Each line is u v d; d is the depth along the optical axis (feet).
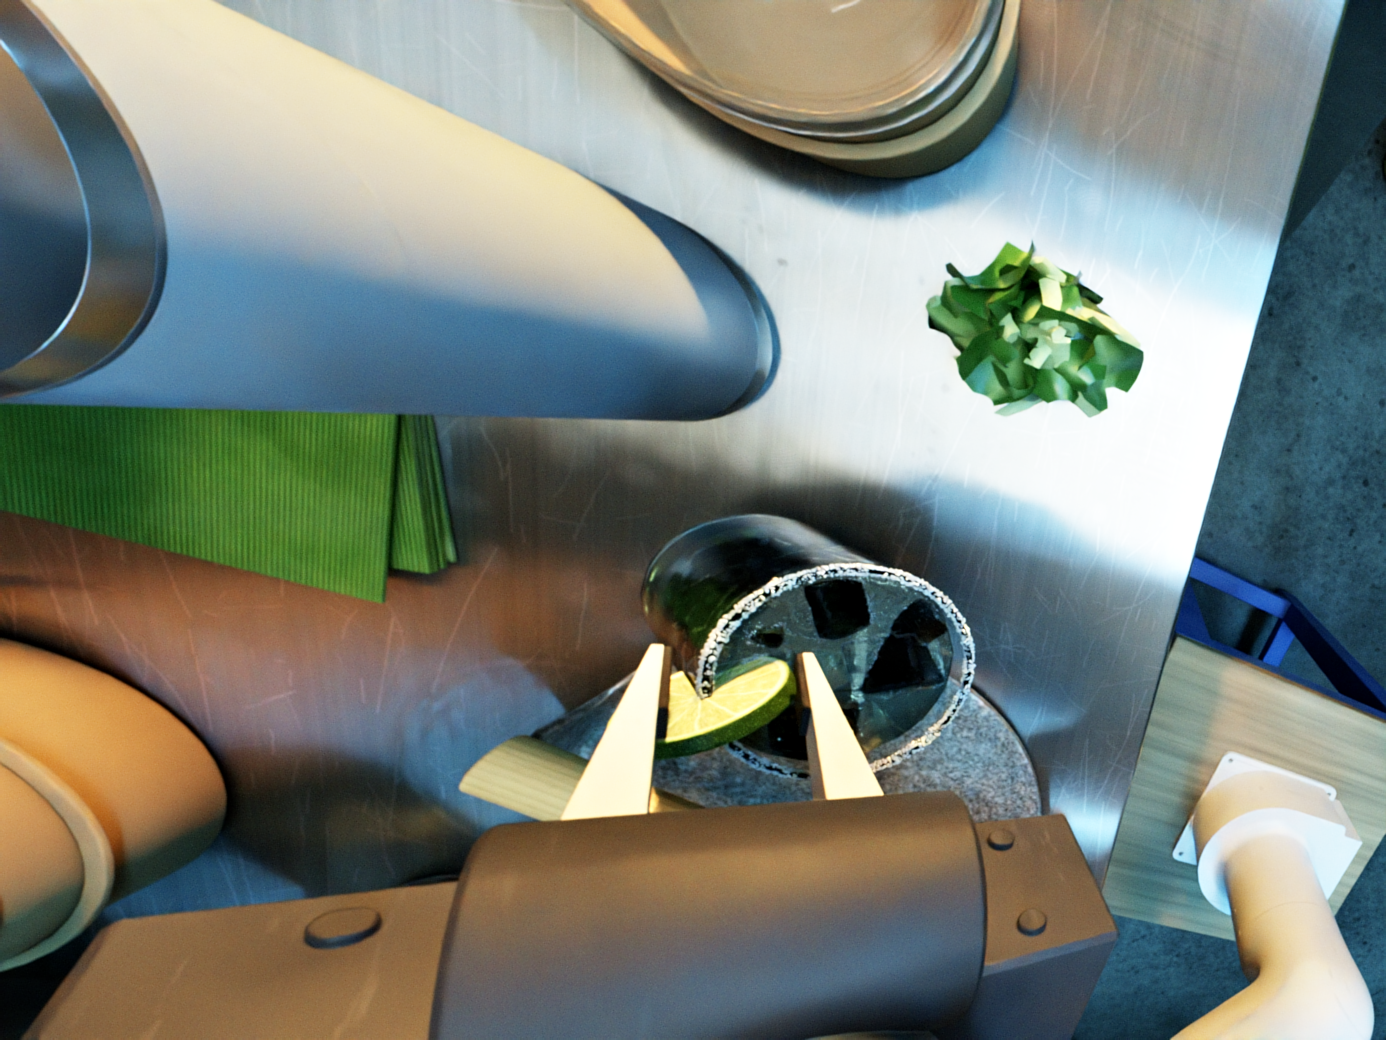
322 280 0.400
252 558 0.823
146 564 0.828
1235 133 0.966
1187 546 1.173
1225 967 5.336
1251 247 1.026
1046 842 0.532
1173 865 2.099
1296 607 3.725
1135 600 1.184
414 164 0.454
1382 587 4.437
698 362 0.754
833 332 0.926
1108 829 1.346
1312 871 1.751
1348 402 3.917
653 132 0.807
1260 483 3.955
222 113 0.355
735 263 0.872
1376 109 1.683
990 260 0.944
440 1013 0.257
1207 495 1.150
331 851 0.996
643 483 0.932
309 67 0.419
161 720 0.870
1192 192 0.979
